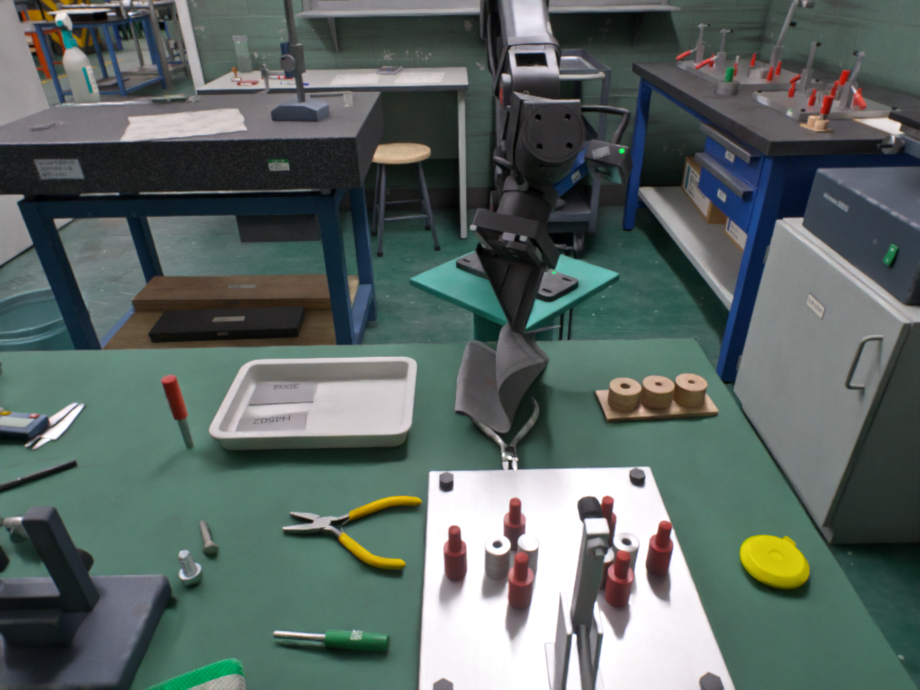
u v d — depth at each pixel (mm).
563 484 552
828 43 2616
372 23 3123
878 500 1435
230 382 733
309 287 2198
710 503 559
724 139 1935
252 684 425
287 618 468
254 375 726
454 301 899
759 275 1886
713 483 580
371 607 475
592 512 336
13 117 3091
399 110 3282
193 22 3110
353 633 444
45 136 1601
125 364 770
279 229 3194
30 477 594
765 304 1734
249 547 525
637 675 404
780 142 1652
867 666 429
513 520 478
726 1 3093
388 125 3321
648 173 3534
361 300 2238
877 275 1318
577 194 3175
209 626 463
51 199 1675
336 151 1564
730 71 2171
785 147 1658
